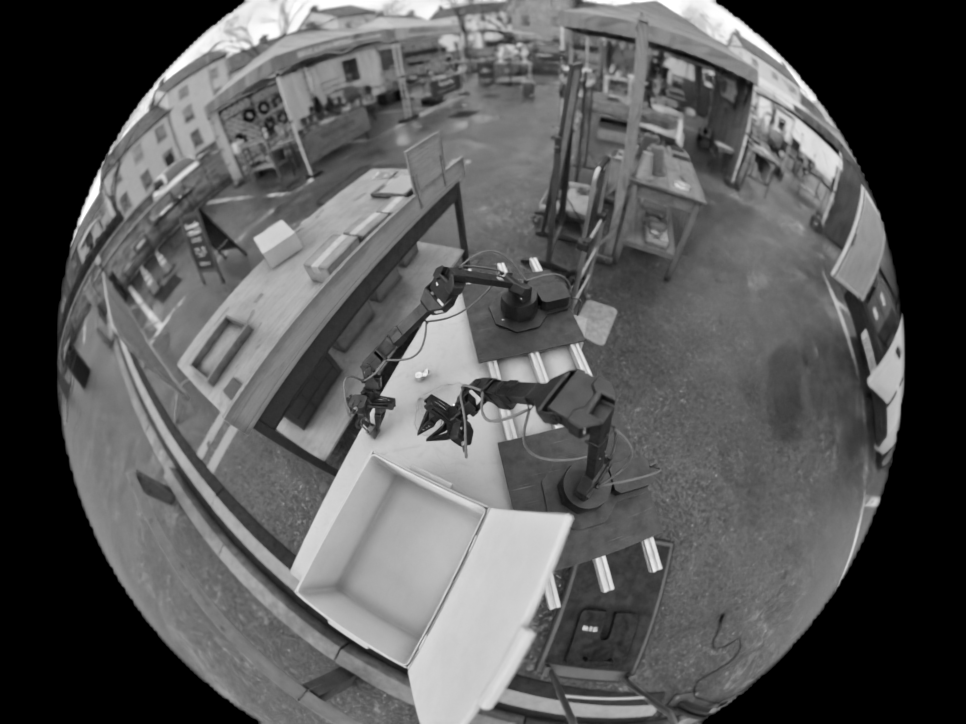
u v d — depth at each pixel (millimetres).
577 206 2686
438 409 735
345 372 1675
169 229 4477
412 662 431
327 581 622
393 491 838
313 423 1507
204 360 1055
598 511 728
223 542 1258
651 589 1038
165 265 3288
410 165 1265
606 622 986
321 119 4323
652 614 965
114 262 3162
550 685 903
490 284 919
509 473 819
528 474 813
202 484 1501
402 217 1361
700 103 6498
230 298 1282
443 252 2200
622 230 2123
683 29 2034
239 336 1062
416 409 989
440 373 1058
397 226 1351
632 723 623
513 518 472
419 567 714
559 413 459
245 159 4359
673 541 1153
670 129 3365
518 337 1073
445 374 1055
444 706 239
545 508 757
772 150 5871
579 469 730
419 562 722
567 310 1126
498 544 462
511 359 1068
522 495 782
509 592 337
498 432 926
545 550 331
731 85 2714
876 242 765
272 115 4839
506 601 328
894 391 607
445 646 371
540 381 978
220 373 1002
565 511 739
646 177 1730
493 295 1194
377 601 658
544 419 495
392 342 851
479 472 862
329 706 564
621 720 658
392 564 719
